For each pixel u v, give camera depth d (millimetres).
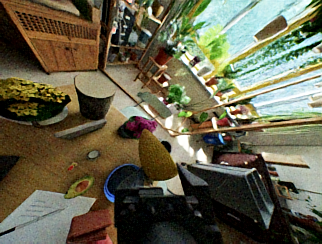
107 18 949
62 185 318
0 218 238
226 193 997
